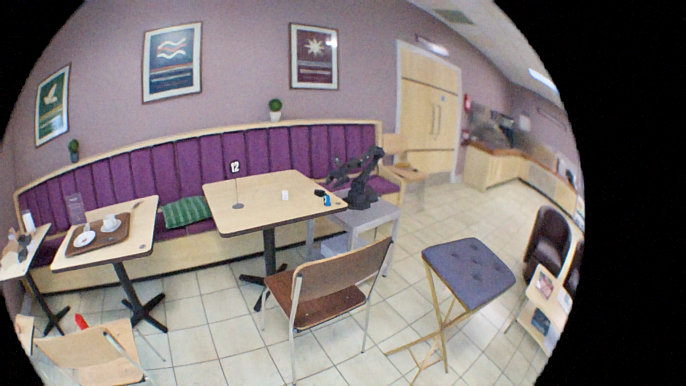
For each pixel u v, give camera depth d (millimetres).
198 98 1941
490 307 1446
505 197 3510
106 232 1141
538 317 920
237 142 2124
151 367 1165
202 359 1292
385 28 2234
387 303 1695
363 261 942
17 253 770
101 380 623
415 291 1772
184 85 1822
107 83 1483
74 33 926
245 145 2183
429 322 1475
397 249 2284
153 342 1347
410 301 1685
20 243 900
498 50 2299
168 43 1566
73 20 760
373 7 2044
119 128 1732
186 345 1372
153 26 1417
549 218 1442
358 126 2549
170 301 1709
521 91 3746
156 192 1992
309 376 1219
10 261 675
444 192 3567
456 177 3957
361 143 2650
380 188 2412
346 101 2507
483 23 1578
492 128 3536
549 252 1235
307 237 1968
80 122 1500
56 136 1380
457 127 3459
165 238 1730
